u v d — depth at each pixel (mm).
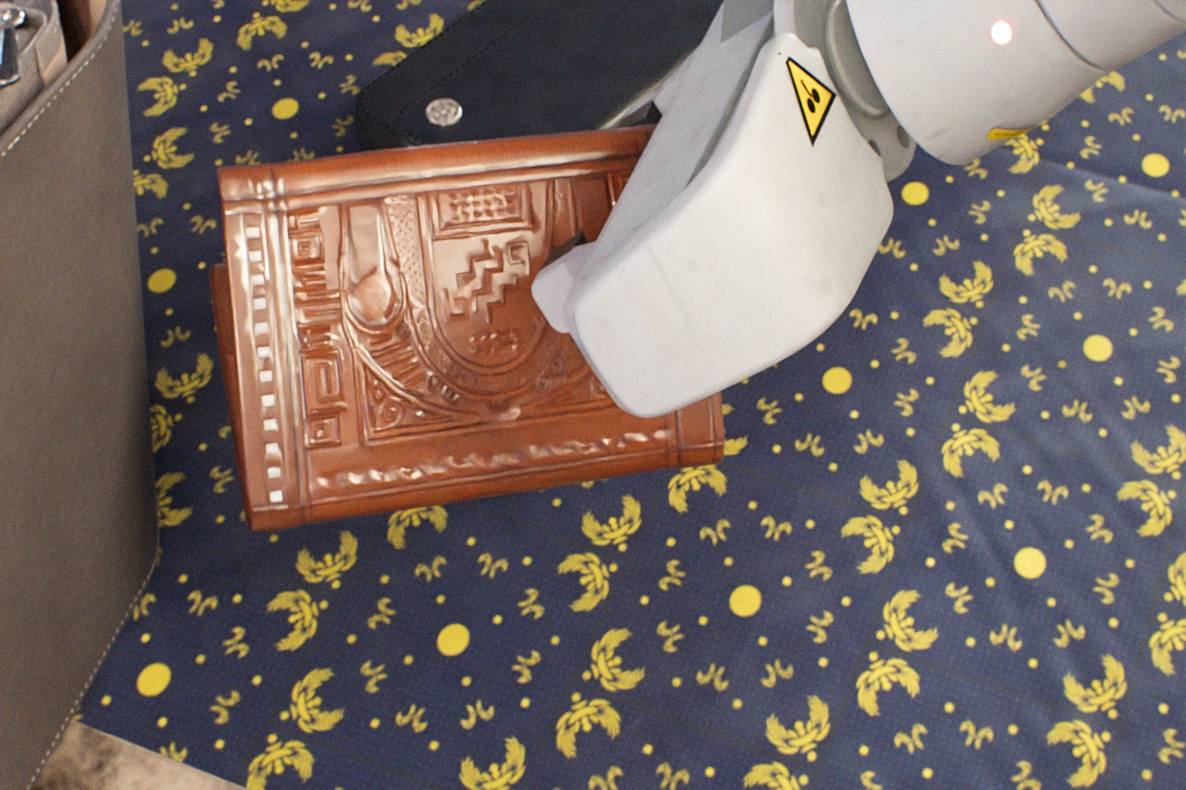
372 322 738
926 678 793
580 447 757
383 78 993
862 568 826
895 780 765
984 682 791
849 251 655
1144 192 961
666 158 696
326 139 990
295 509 735
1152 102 1000
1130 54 645
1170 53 1023
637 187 695
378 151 744
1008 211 954
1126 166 972
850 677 793
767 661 798
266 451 732
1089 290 921
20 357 700
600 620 811
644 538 837
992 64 645
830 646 802
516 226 752
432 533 839
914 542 834
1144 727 778
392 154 745
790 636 806
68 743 780
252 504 732
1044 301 917
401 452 742
